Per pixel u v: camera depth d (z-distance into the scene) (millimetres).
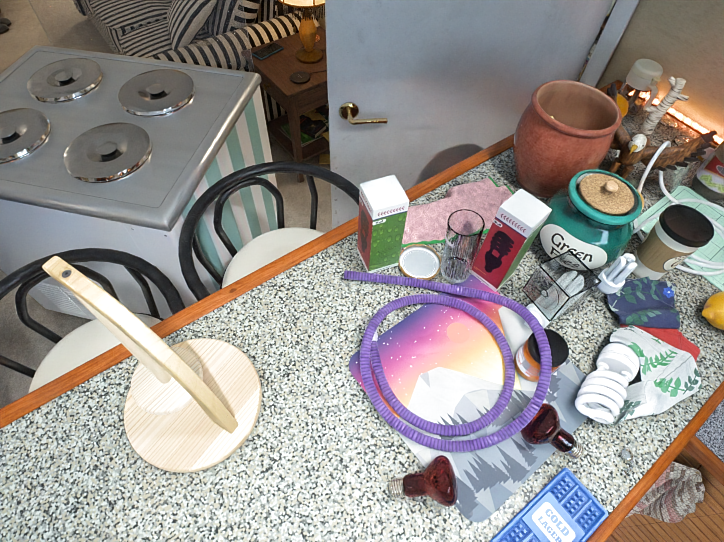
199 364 690
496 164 1041
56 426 667
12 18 3444
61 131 1289
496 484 642
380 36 1174
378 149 1507
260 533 598
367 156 1526
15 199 1155
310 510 617
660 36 1124
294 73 2023
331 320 791
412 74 1284
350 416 695
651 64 1091
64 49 1539
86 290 422
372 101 1343
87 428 668
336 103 1330
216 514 609
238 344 758
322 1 1818
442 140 1514
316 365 742
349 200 1699
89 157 1200
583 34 1247
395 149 1518
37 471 629
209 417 671
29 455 641
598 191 770
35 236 1320
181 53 2075
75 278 426
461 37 1208
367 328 739
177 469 627
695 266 885
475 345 769
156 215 1106
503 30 1207
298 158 2301
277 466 649
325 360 747
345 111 1348
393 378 730
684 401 724
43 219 1222
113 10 2599
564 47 1275
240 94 1406
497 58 1278
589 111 927
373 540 598
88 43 3231
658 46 1140
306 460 655
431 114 1415
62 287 1613
